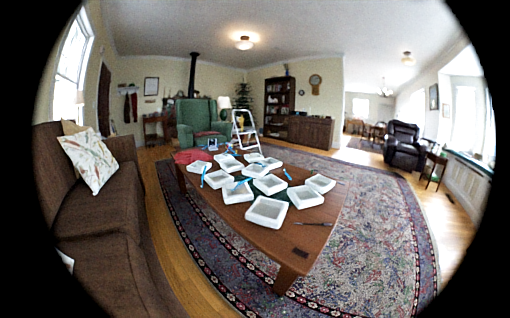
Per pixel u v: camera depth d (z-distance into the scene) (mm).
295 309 255
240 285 403
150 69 2366
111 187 376
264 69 4300
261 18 1606
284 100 3965
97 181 298
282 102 3678
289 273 271
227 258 570
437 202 525
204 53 2931
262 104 4644
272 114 4370
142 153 2176
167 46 2058
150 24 1068
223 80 4268
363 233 665
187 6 1011
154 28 1230
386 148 1828
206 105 2266
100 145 405
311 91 3367
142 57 2032
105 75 1089
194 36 1967
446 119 824
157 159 1963
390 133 2077
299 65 3418
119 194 361
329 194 558
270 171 817
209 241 676
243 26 1855
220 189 591
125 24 692
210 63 3680
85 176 225
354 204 1031
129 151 773
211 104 2281
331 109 3094
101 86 1023
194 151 1136
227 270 488
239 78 4755
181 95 3222
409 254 283
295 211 459
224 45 2615
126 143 747
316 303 268
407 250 324
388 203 910
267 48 2861
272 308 273
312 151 2897
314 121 3058
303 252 276
